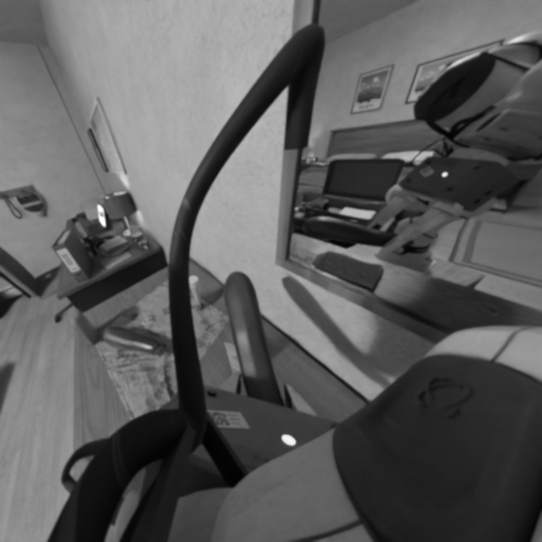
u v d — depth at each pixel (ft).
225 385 0.531
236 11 0.795
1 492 2.761
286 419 0.287
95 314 2.000
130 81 1.942
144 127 2.147
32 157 6.135
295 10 0.587
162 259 4.201
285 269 1.114
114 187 6.741
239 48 0.851
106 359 1.529
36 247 7.016
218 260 1.999
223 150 0.170
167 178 2.219
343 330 1.031
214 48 0.958
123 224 5.564
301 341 1.388
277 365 1.287
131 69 1.811
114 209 4.268
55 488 2.708
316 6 0.559
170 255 0.193
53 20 3.665
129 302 2.075
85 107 4.781
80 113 5.991
